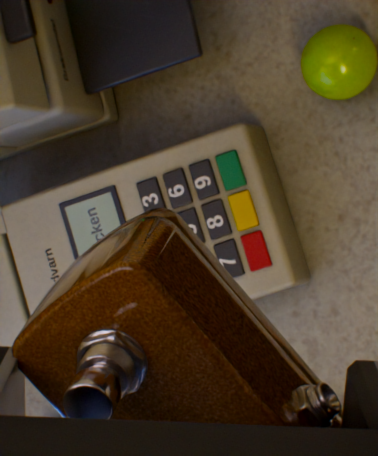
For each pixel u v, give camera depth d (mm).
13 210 577
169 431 181
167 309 227
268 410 233
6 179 650
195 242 251
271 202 552
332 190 568
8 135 576
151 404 237
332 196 568
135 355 229
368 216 560
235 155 552
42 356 238
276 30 578
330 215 568
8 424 181
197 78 597
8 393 229
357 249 563
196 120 598
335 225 567
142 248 232
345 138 564
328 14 566
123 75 570
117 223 563
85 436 179
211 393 233
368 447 179
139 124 612
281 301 581
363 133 560
